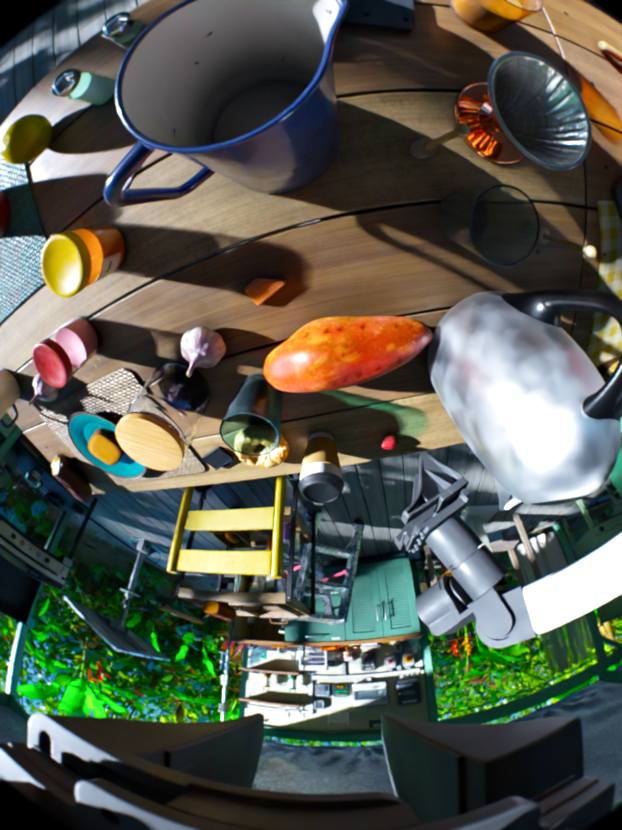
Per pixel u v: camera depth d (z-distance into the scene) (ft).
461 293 1.022
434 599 0.963
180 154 0.272
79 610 5.371
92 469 1.762
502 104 0.455
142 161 0.292
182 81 0.266
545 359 0.623
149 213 0.769
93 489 1.986
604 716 1.856
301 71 0.375
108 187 0.299
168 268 0.924
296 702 6.271
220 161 0.323
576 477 0.527
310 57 0.280
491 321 0.801
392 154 0.689
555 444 0.550
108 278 0.910
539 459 0.582
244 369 1.251
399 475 5.815
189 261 0.918
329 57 0.173
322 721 5.638
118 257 0.801
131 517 7.386
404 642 7.285
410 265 0.958
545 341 0.653
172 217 0.796
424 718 5.100
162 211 0.774
